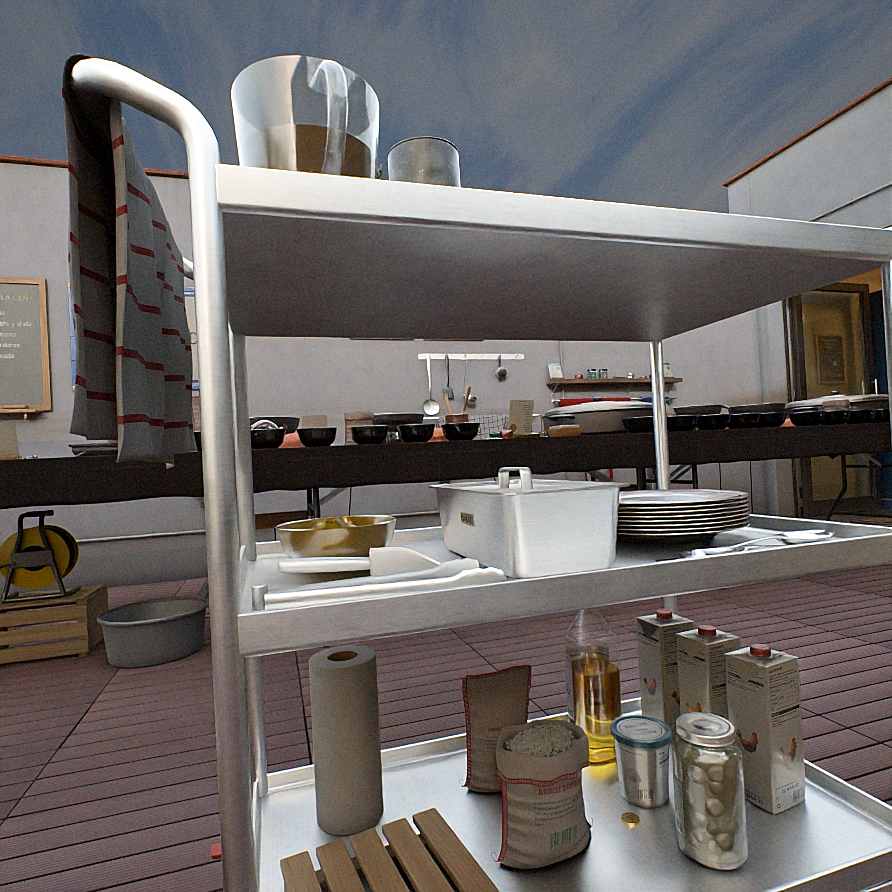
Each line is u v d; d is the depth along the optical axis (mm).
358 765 789
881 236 687
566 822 700
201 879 947
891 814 740
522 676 904
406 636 2210
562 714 1059
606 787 863
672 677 985
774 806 778
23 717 1639
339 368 3978
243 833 454
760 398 5087
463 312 832
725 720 726
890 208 3982
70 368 3490
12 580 2194
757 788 797
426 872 669
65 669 2037
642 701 1037
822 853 701
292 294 703
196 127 456
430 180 755
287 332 897
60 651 2142
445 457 2249
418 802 850
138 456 499
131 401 499
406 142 758
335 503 3947
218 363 457
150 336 574
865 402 3206
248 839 458
